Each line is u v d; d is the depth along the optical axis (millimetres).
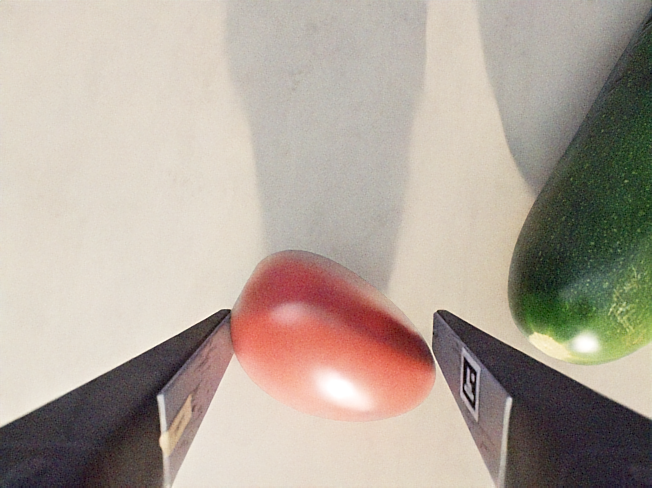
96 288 166
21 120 176
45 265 168
